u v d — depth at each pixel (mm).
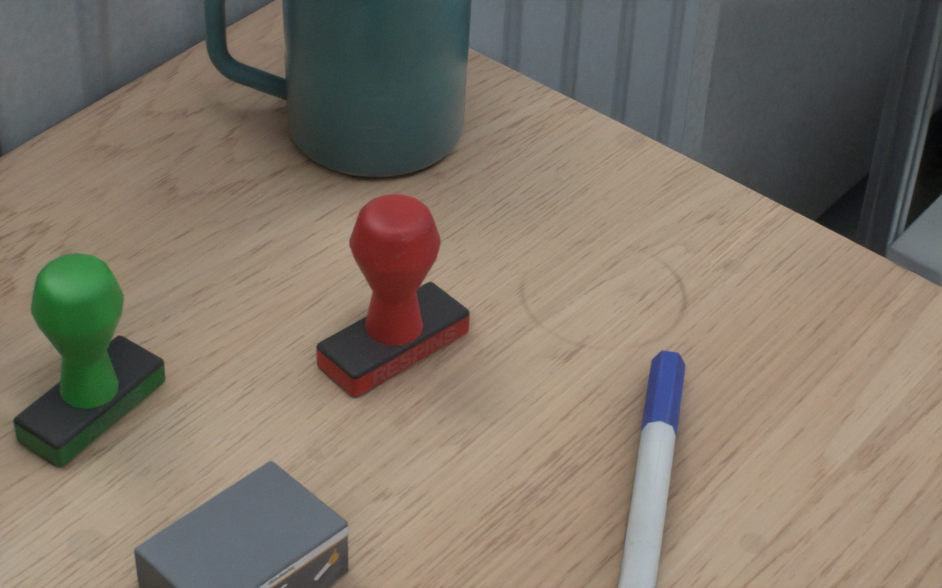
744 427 673
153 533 624
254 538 591
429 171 783
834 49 1795
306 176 778
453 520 634
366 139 760
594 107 1217
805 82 1773
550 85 1157
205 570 580
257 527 595
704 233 759
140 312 709
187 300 715
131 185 769
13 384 676
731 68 1623
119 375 665
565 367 694
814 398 686
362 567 616
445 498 642
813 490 650
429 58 742
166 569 579
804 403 684
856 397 687
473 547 625
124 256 734
